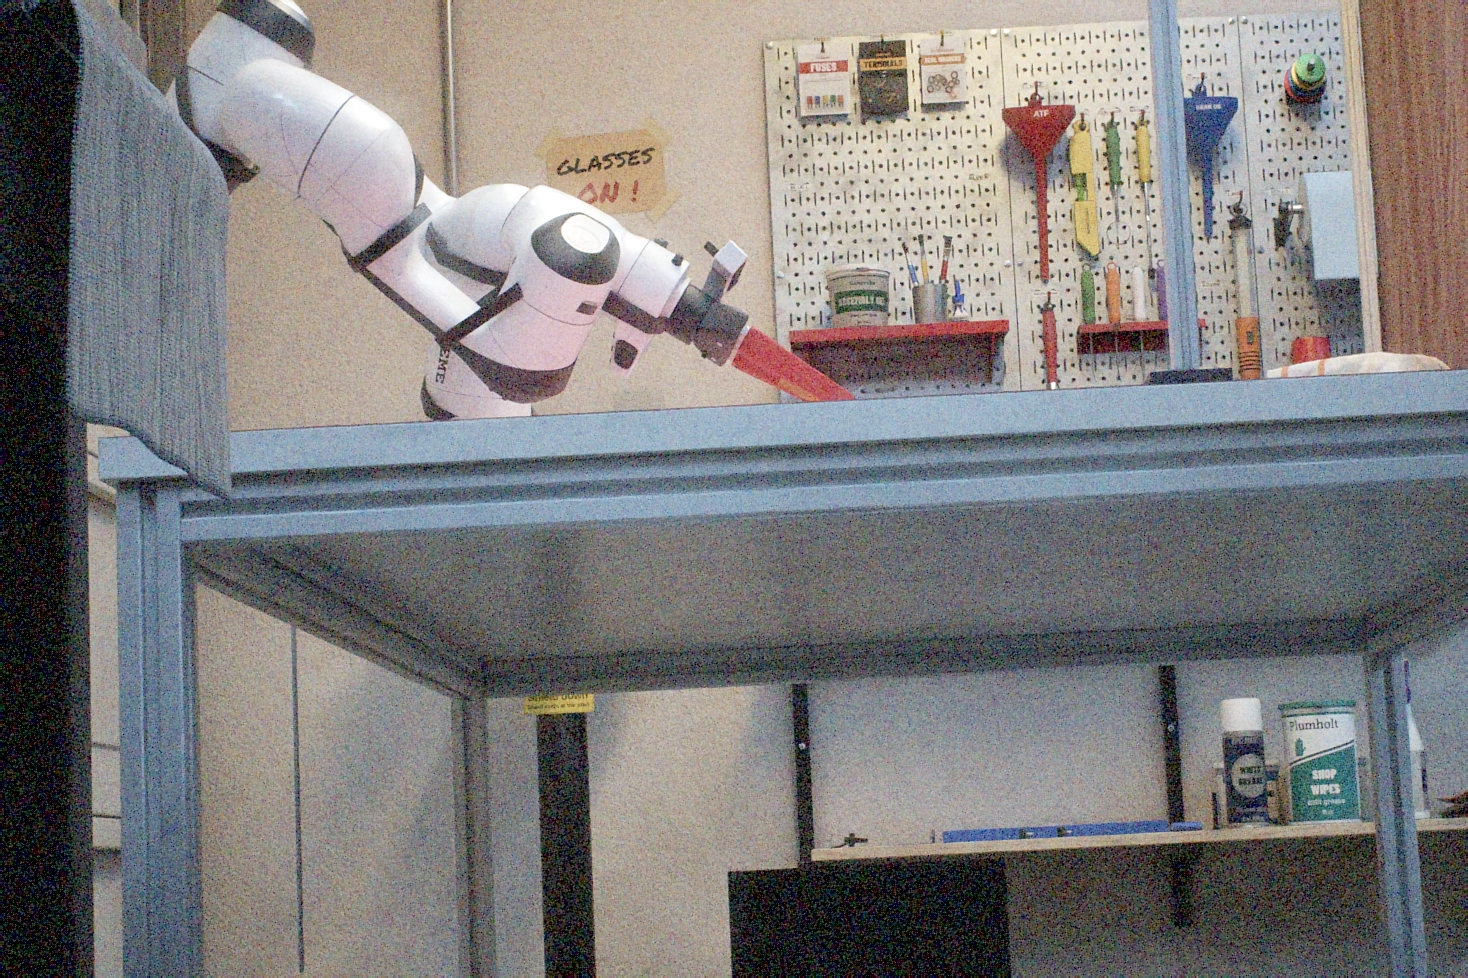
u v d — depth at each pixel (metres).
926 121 4.987
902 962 3.207
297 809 3.043
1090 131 4.947
